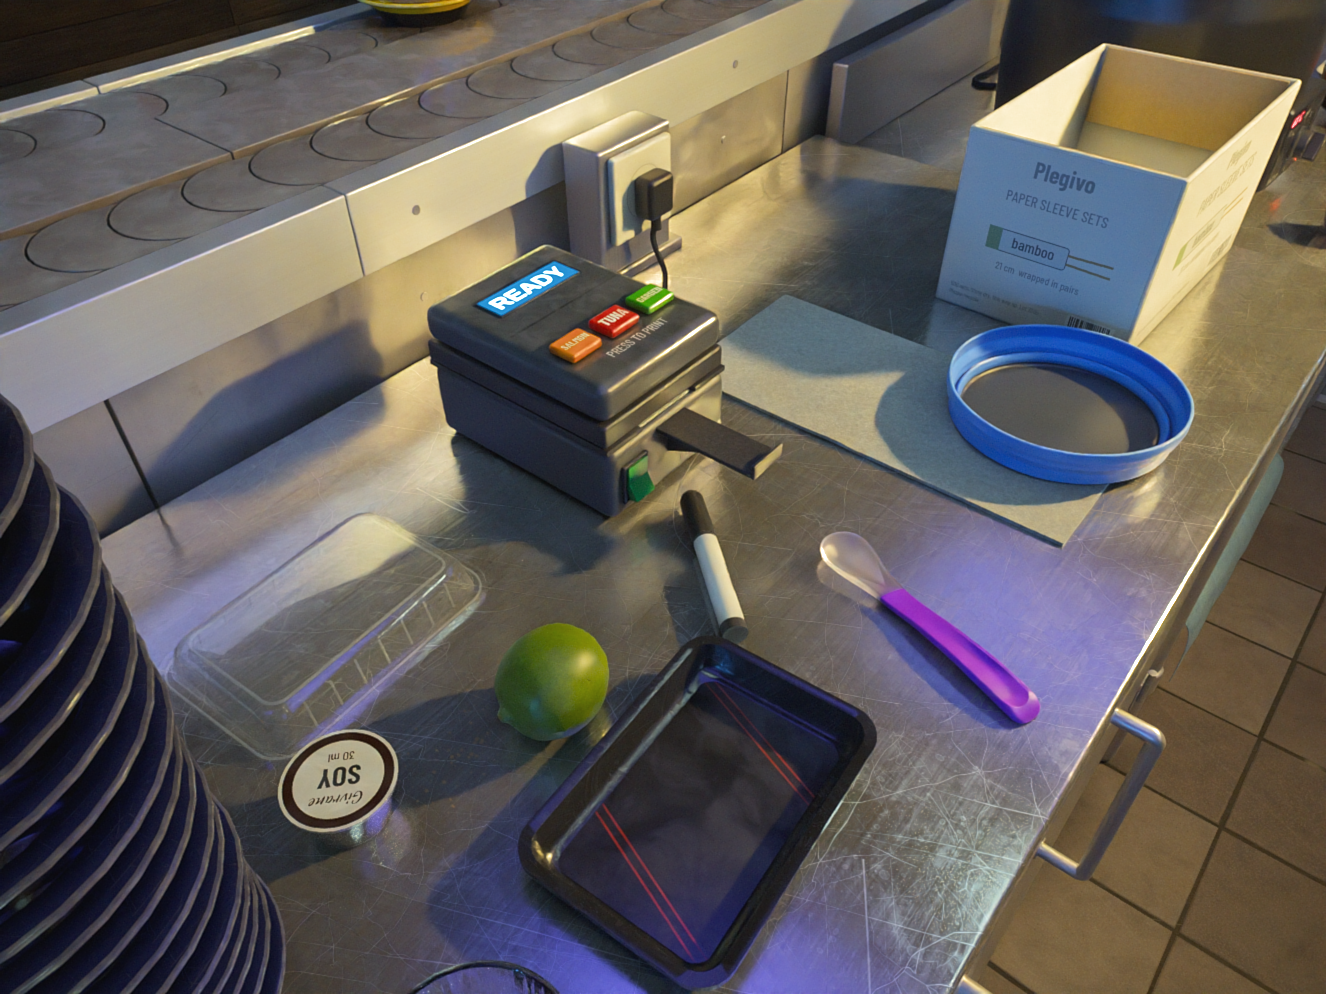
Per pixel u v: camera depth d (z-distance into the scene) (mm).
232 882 402
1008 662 617
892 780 555
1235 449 770
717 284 975
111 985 336
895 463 757
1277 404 813
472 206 862
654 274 992
